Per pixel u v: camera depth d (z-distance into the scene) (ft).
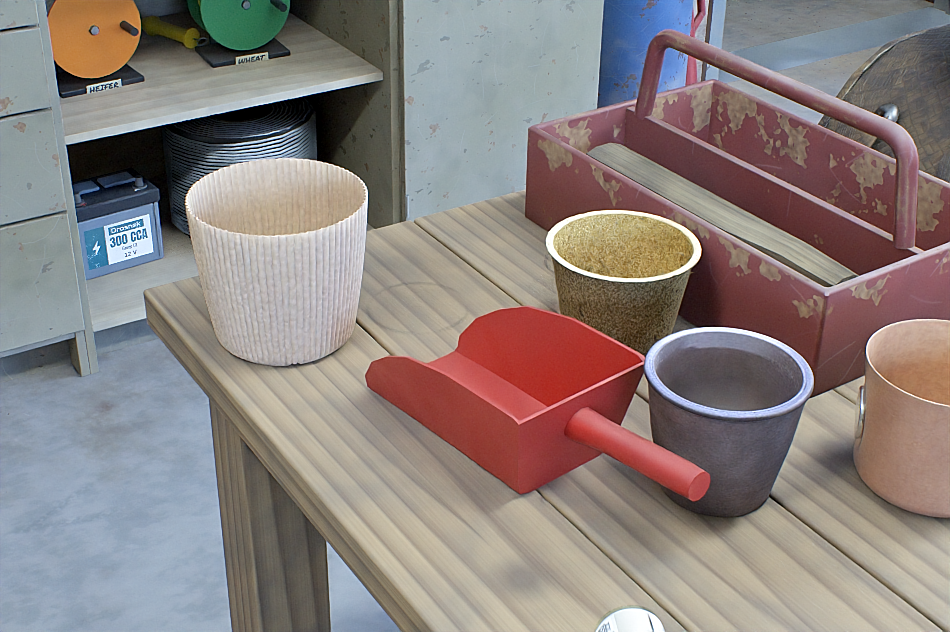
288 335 3.753
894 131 3.746
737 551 3.198
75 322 8.654
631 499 3.359
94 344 8.869
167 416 8.559
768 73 4.087
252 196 4.001
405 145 9.415
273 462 3.576
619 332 3.769
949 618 3.014
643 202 4.104
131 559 7.409
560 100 9.975
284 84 9.018
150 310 4.190
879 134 3.780
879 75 5.330
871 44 14.584
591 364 3.521
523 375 3.714
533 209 4.605
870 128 3.799
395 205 9.672
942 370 3.486
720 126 4.905
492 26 9.367
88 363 8.910
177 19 10.098
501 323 3.754
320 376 3.805
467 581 3.095
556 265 3.794
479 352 3.836
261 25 9.321
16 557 7.409
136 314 8.945
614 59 11.012
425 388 3.448
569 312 3.827
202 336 3.977
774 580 3.114
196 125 9.434
